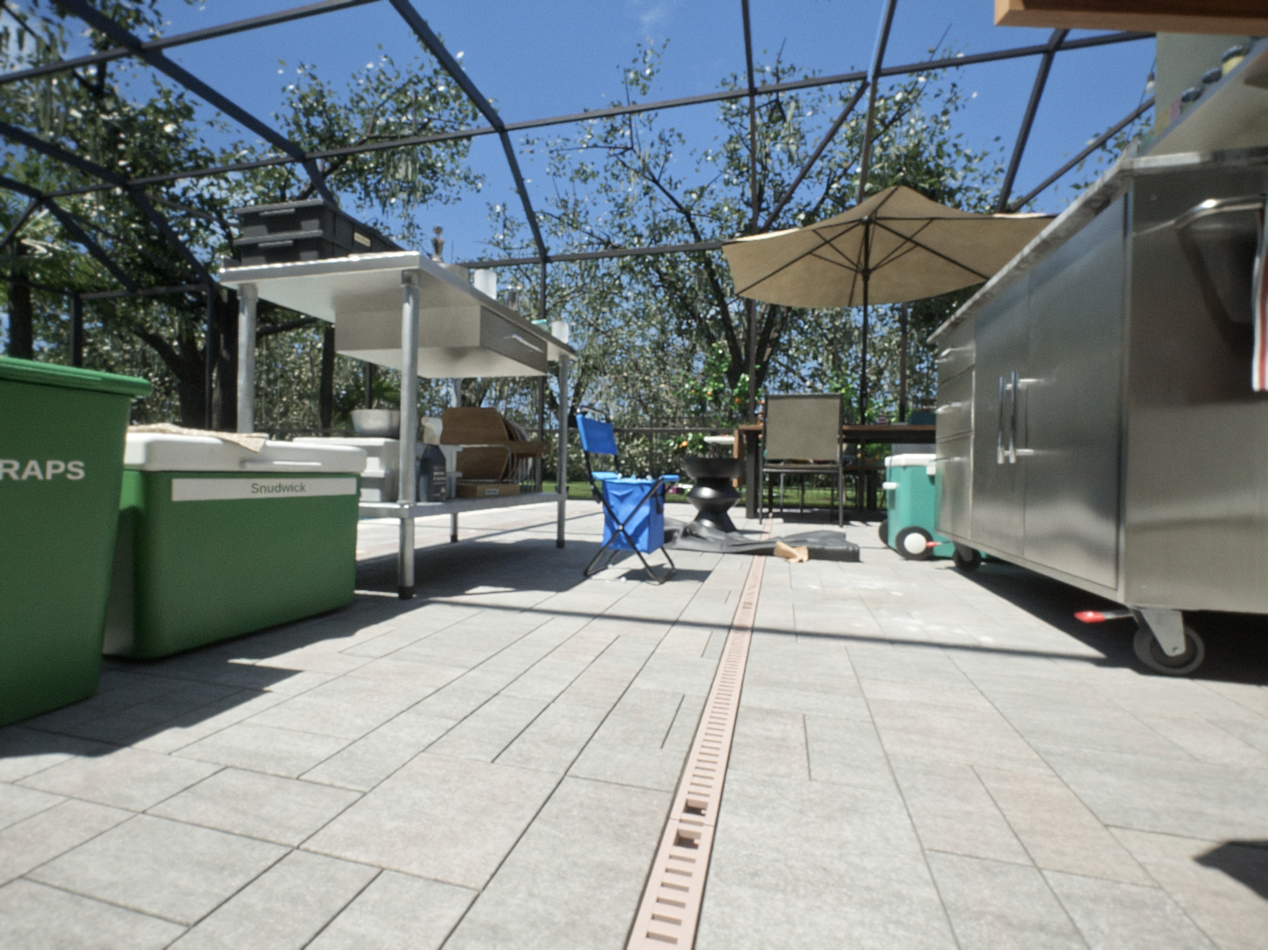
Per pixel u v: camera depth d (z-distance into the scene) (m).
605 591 1.686
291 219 1.615
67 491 0.796
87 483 0.819
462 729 0.772
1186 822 0.592
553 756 0.703
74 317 8.988
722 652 1.140
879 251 5.025
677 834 0.567
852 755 0.721
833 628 1.322
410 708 0.838
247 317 1.660
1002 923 0.453
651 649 1.139
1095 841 0.557
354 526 1.402
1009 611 1.532
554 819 0.576
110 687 0.892
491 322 1.877
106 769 0.653
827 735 0.775
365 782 0.637
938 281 5.181
